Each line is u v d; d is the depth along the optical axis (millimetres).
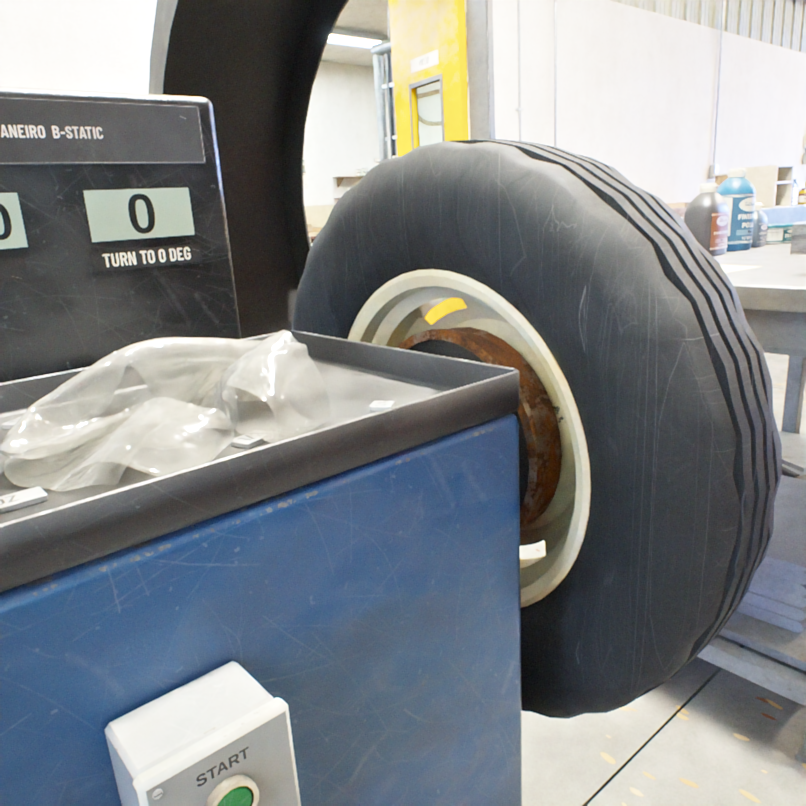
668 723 1348
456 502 523
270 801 370
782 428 2456
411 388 634
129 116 679
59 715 348
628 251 589
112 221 686
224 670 400
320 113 10265
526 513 777
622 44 4594
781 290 1042
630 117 4802
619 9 4506
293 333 807
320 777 479
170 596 377
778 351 1968
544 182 636
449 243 731
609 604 670
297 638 443
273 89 1245
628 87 4724
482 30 3777
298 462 419
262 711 362
